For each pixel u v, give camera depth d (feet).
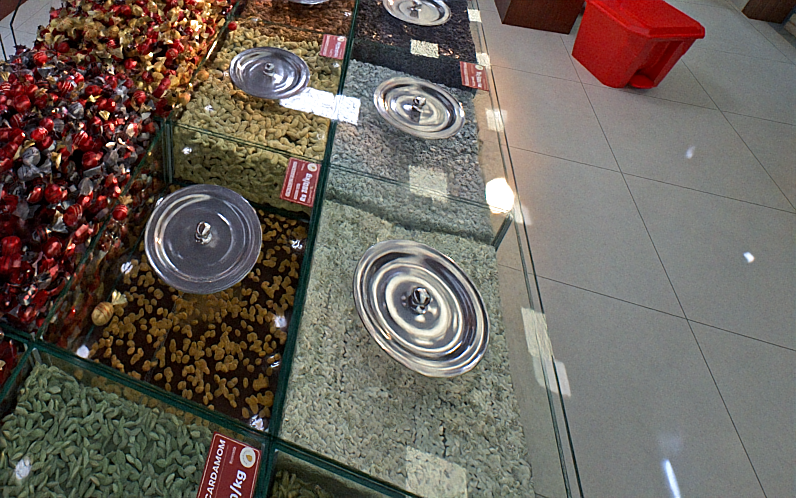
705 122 7.661
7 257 2.192
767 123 7.685
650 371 4.719
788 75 8.748
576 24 9.971
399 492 1.762
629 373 4.699
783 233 6.039
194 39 3.657
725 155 7.093
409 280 2.440
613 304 5.246
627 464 4.127
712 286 5.446
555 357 4.796
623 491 3.982
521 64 8.779
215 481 1.768
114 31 3.415
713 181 6.686
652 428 4.341
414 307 2.319
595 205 6.299
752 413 4.458
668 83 8.451
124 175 2.875
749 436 4.314
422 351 2.175
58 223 2.338
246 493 1.744
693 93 8.246
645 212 6.234
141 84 3.297
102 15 3.470
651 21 7.752
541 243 5.824
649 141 7.280
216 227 2.652
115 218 2.604
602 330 5.021
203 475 1.781
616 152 7.076
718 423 4.387
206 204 2.777
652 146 7.197
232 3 4.659
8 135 2.456
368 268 2.456
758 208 6.338
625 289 5.387
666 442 4.260
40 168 2.436
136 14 3.499
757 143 7.314
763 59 9.139
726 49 9.379
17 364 2.118
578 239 5.883
